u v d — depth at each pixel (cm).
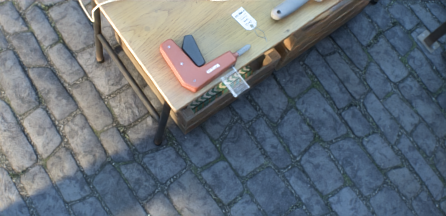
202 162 163.3
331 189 162.2
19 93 168.2
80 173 159.6
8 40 175.6
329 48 181.0
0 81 169.4
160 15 99.4
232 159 164.3
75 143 163.3
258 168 163.9
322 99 173.6
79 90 170.0
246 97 172.9
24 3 181.1
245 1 101.6
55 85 170.2
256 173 163.2
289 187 162.2
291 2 97.9
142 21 98.7
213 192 160.6
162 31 98.1
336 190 162.7
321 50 180.6
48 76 171.3
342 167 165.3
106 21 179.9
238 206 158.7
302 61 178.9
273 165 164.5
